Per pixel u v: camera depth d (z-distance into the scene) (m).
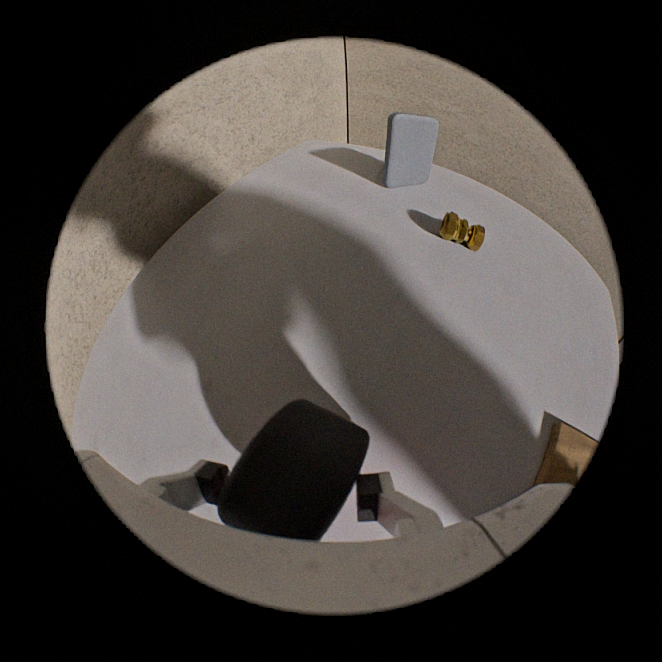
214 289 0.222
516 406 0.153
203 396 0.170
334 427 0.094
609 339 0.162
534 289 0.210
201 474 0.074
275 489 0.065
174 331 0.201
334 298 0.210
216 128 0.263
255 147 0.376
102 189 0.136
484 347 0.181
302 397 0.170
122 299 0.229
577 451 0.098
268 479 0.067
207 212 0.297
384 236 0.247
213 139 0.276
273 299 0.212
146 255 0.288
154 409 0.163
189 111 0.184
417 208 0.274
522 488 0.113
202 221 0.286
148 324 0.206
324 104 0.447
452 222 0.217
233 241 0.256
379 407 0.164
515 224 0.271
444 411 0.159
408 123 0.200
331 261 0.231
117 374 0.178
